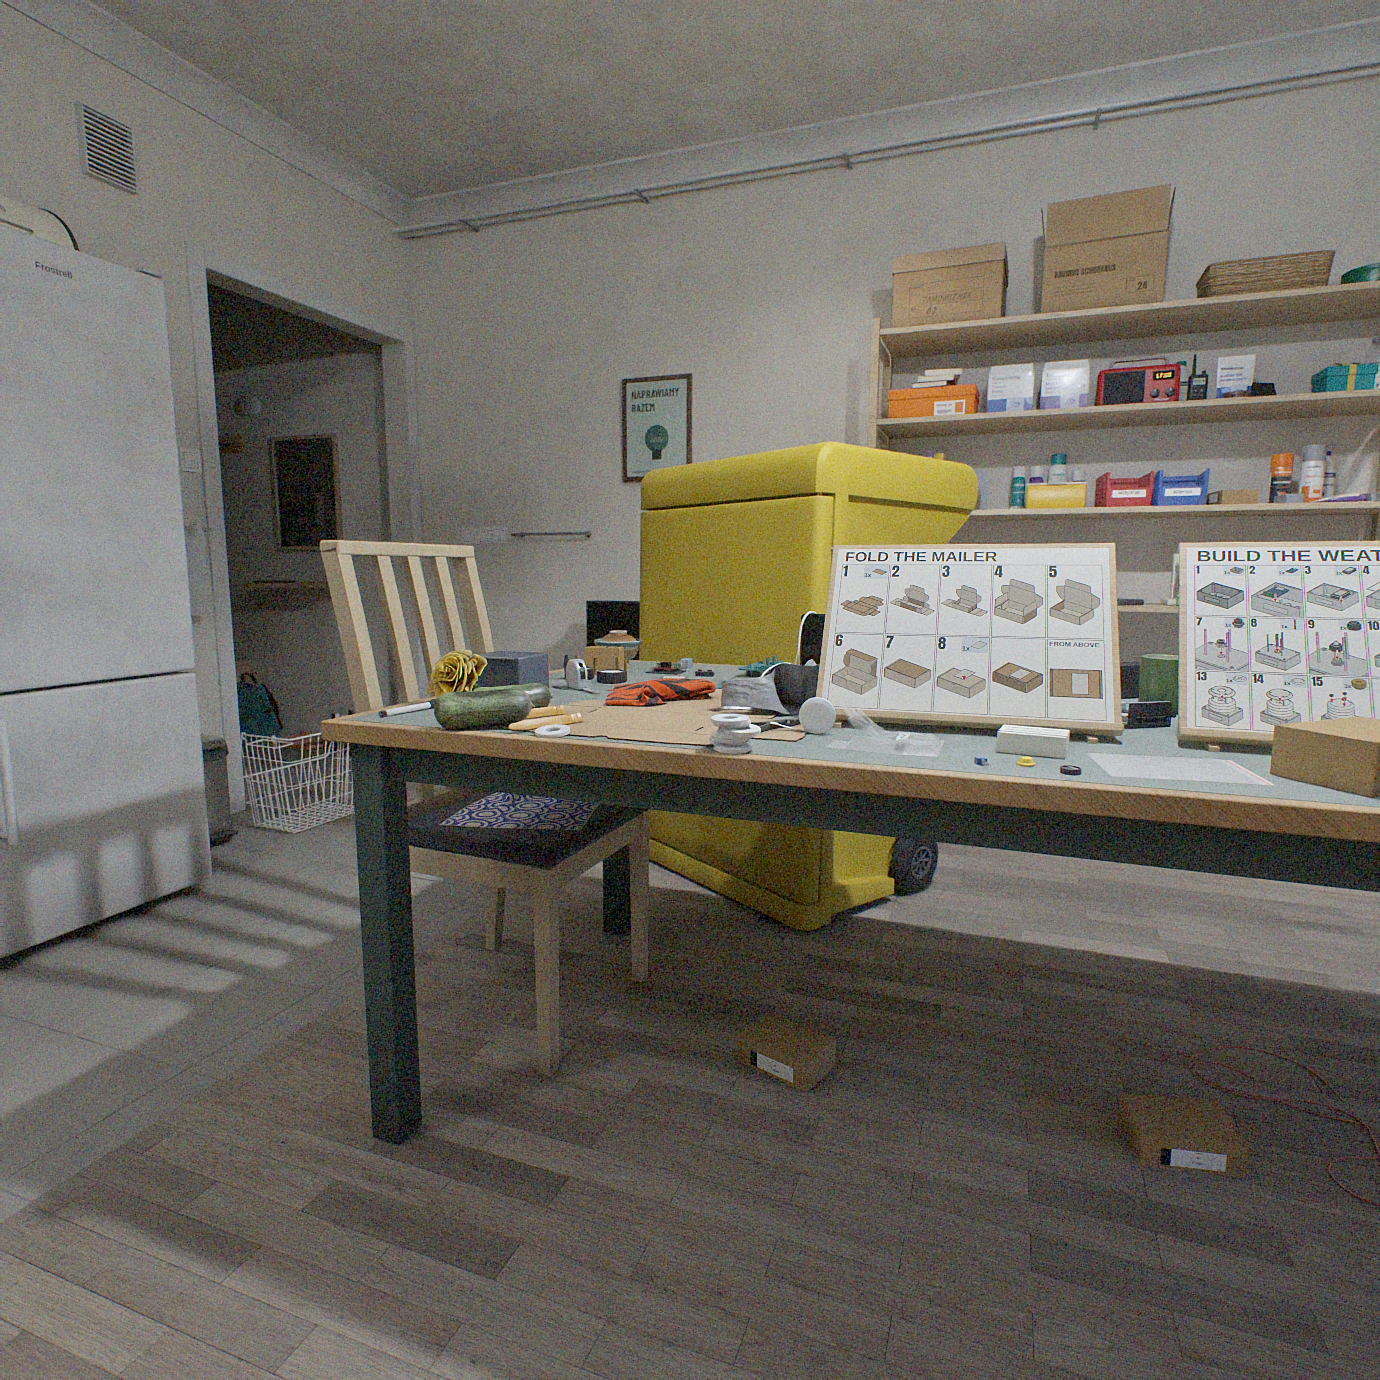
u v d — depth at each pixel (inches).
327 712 185.49
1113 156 119.45
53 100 102.49
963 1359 40.81
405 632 70.46
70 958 82.46
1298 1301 44.11
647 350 148.09
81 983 77.46
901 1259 46.72
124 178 109.84
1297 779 37.89
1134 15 104.48
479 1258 46.70
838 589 54.50
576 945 85.59
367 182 148.07
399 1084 55.43
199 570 120.10
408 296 163.21
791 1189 51.97
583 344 152.30
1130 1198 51.31
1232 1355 41.06
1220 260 116.53
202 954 83.34
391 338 159.45
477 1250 47.25
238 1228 48.77
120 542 87.27
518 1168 53.72
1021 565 51.83
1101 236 109.72
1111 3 102.28
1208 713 45.04
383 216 155.38
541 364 155.83
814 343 137.65
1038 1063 65.34
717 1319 42.95
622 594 155.98
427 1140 56.33
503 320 157.47
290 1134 56.88
